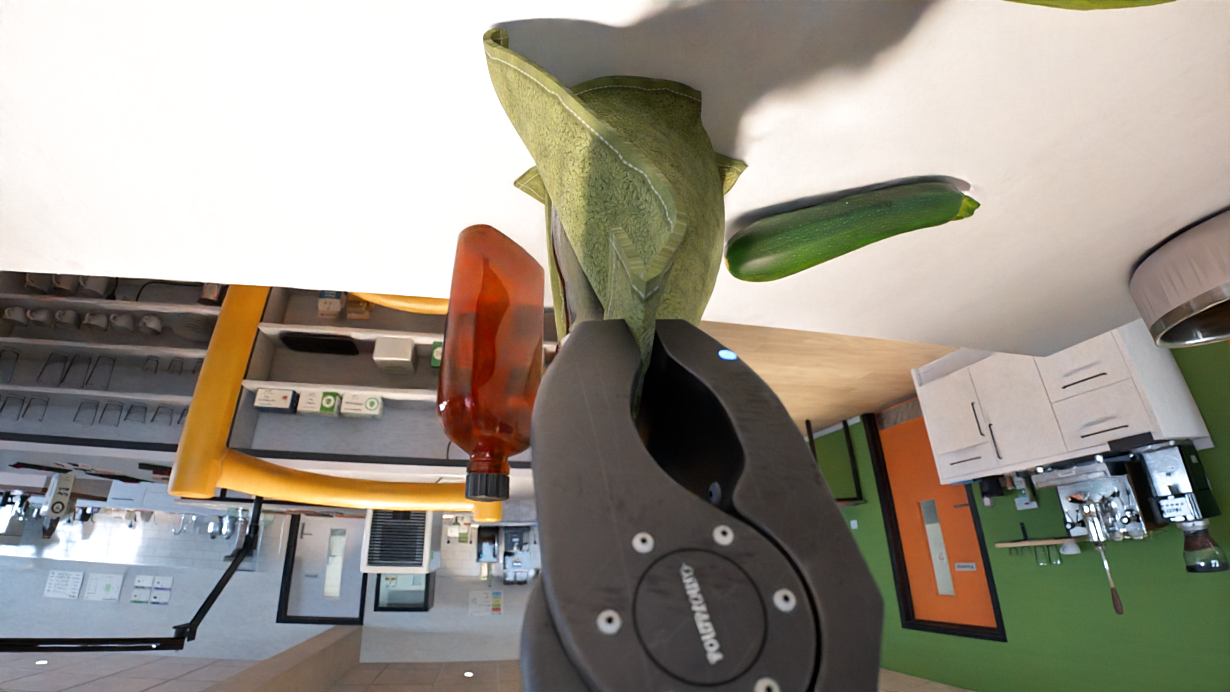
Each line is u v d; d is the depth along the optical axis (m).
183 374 1.654
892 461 4.182
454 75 0.238
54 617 4.061
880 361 3.115
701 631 0.072
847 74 0.238
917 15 0.203
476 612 5.219
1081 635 2.338
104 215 0.312
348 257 0.391
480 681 4.192
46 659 3.575
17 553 4.176
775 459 0.100
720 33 0.219
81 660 3.702
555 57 0.232
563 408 0.109
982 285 0.458
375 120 0.262
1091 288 0.461
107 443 1.327
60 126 0.234
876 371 3.309
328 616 4.910
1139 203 0.323
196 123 0.248
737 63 0.235
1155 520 1.834
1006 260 0.412
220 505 3.173
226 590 4.651
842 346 2.846
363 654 4.759
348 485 1.152
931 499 3.697
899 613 3.759
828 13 0.206
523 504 5.255
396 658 4.825
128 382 1.586
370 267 0.407
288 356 1.788
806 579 0.079
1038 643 2.580
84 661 3.694
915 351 2.958
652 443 0.159
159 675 3.588
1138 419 1.836
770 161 0.304
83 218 0.312
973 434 2.739
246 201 0.315
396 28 0.210
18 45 0.186
